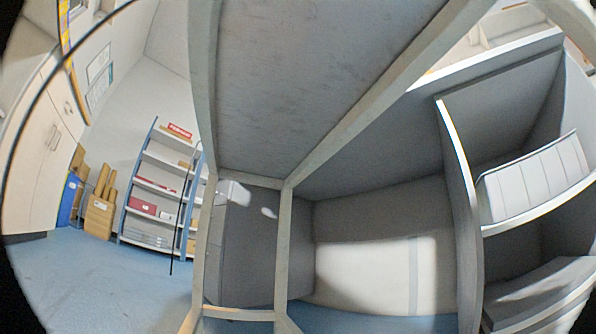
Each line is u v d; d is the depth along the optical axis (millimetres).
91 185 1090
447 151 468
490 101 344
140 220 1695
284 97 341
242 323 609
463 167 288
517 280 202
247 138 475
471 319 146
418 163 753
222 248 753
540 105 274
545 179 172
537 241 297
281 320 424
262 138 473
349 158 723
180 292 768
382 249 944
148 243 1449
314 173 874
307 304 1019
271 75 293
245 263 810
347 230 1106
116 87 1725
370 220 1033
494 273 425
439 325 414
